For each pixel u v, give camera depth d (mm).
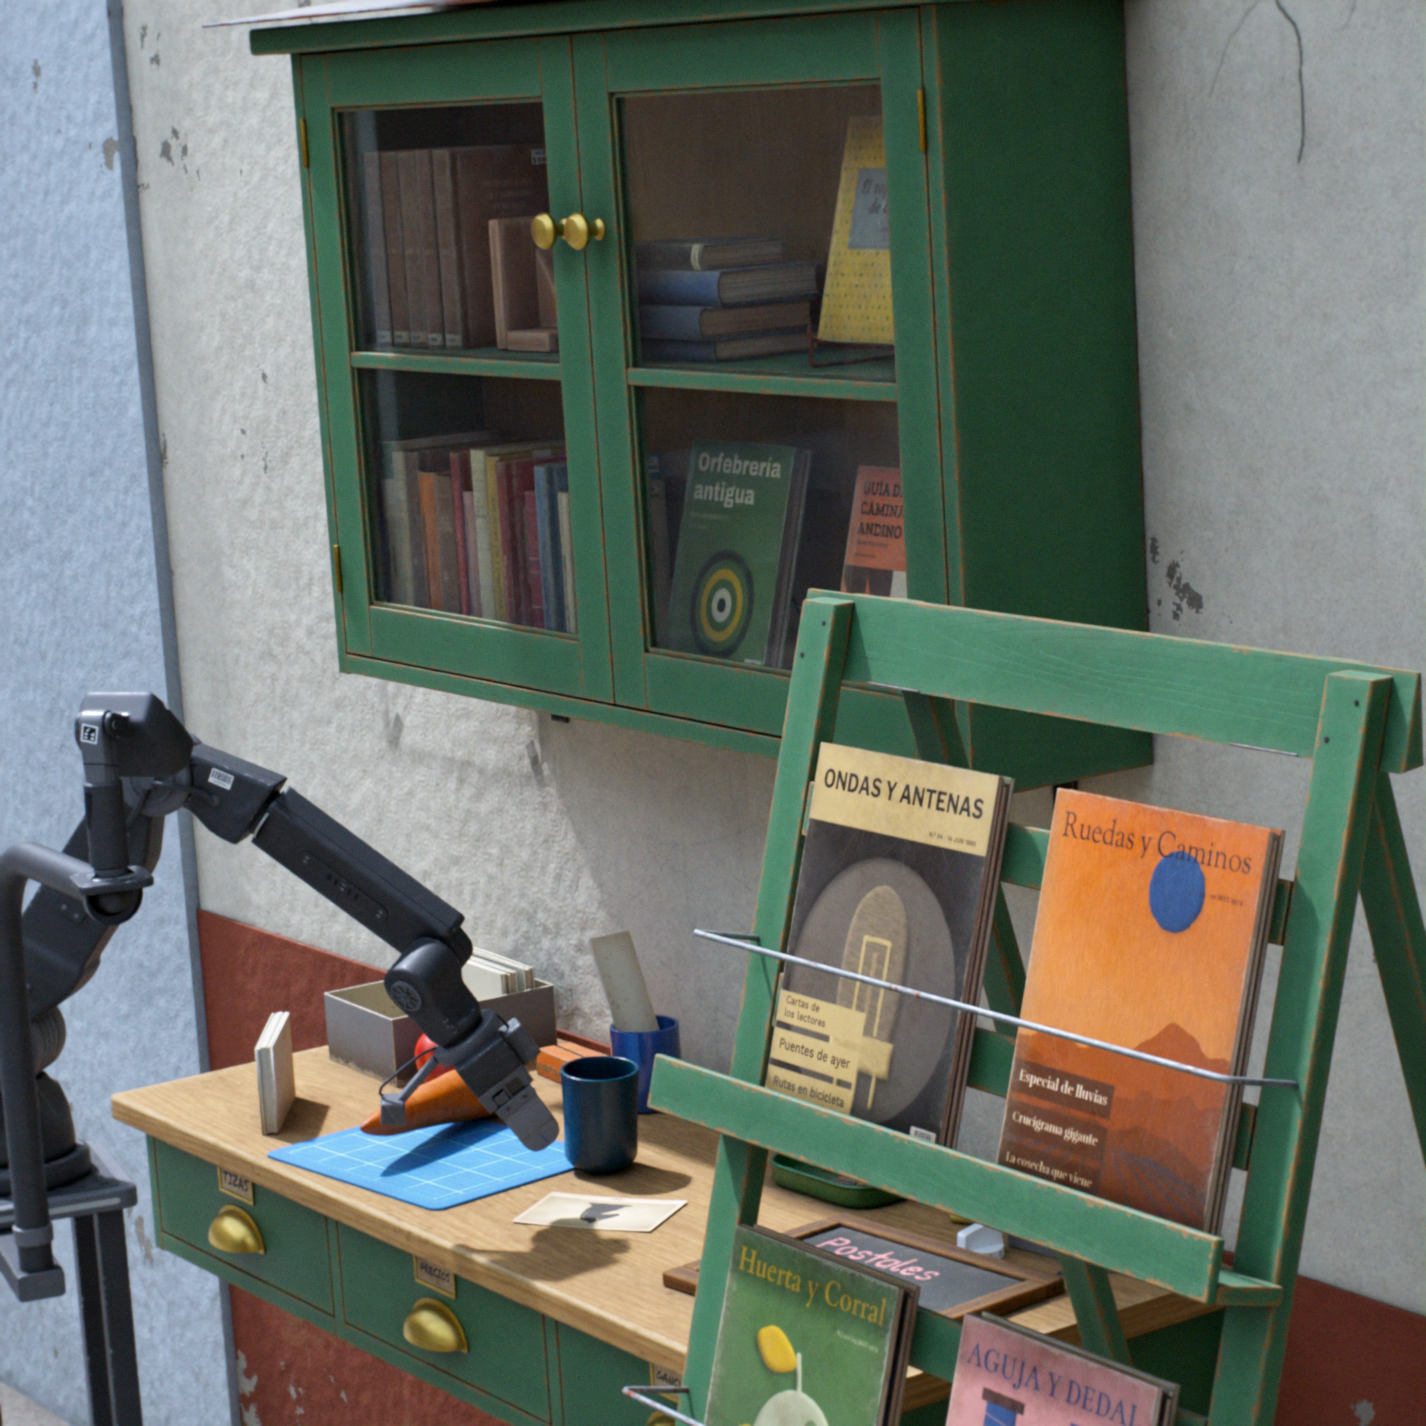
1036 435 3115
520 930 4194
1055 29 3079
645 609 3501
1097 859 2414
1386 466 2949
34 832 5244
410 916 3432
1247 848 2303
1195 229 3091
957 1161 2425
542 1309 3304
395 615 3896
